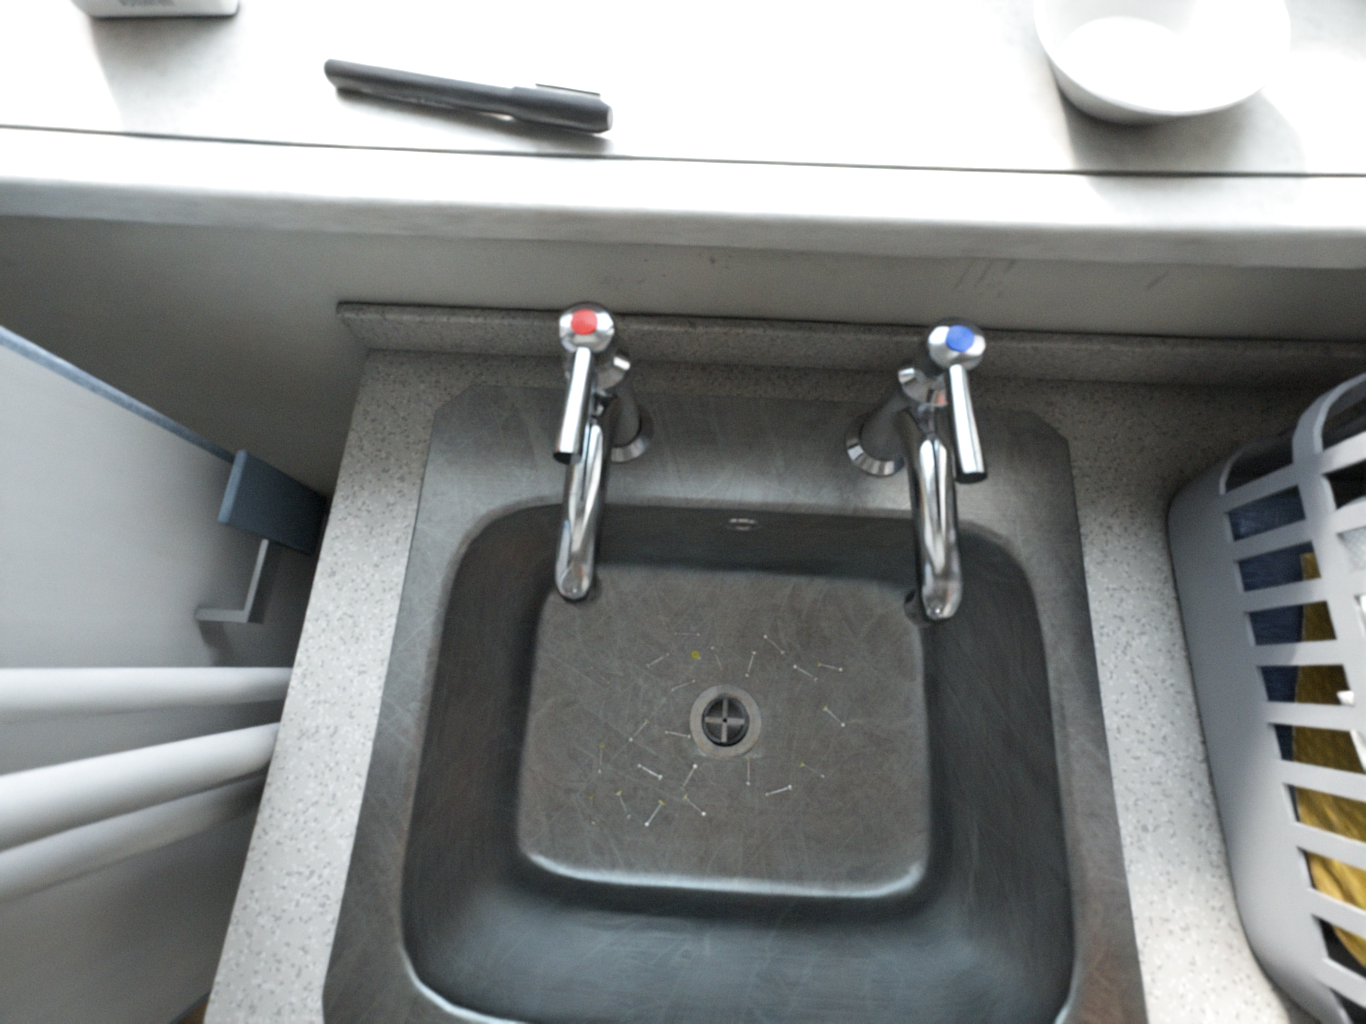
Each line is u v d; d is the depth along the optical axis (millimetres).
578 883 487
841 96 282
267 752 357
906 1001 362
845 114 279
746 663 547
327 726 367
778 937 435
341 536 401
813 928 451
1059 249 273
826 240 276
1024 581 390
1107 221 261
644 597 562
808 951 417
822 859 498
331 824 352
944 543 285
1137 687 367
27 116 283
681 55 290
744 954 408
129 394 576
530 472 409
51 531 283
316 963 332
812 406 419
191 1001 416
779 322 391
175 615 363
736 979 376
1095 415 418
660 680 544
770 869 496
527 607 530
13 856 250
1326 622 324
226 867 437
